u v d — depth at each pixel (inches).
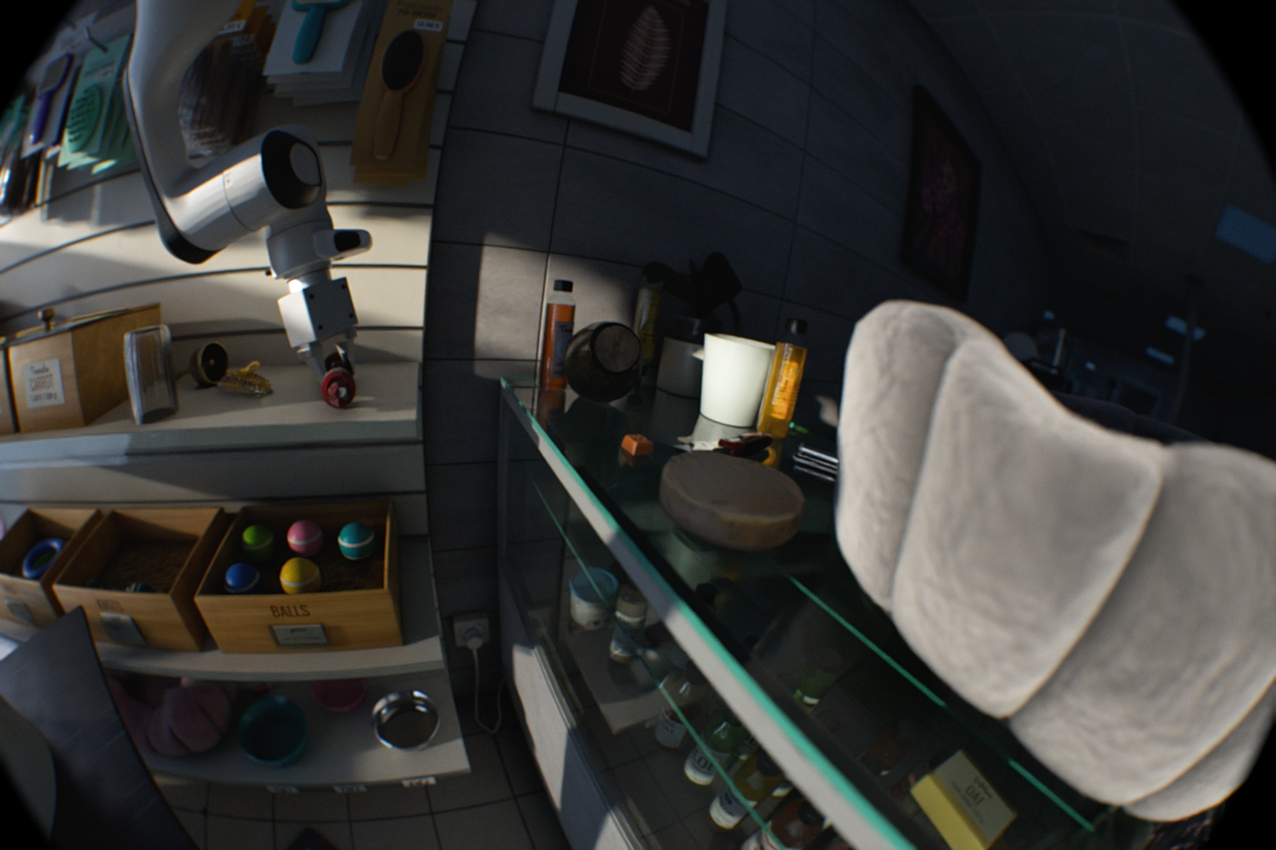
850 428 9.05
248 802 17.75
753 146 30.04
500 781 30.19
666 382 29.97
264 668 14.87
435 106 18.73
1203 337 48.87
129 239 11.29
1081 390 177.76
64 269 8.01
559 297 28.41
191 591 14.13
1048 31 16.90
